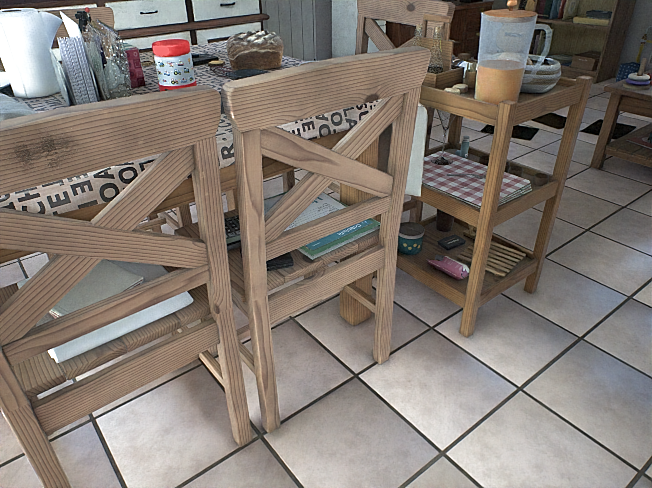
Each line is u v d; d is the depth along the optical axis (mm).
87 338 958
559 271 1921
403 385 1455
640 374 1475
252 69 1382
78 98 1192
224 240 955
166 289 932
